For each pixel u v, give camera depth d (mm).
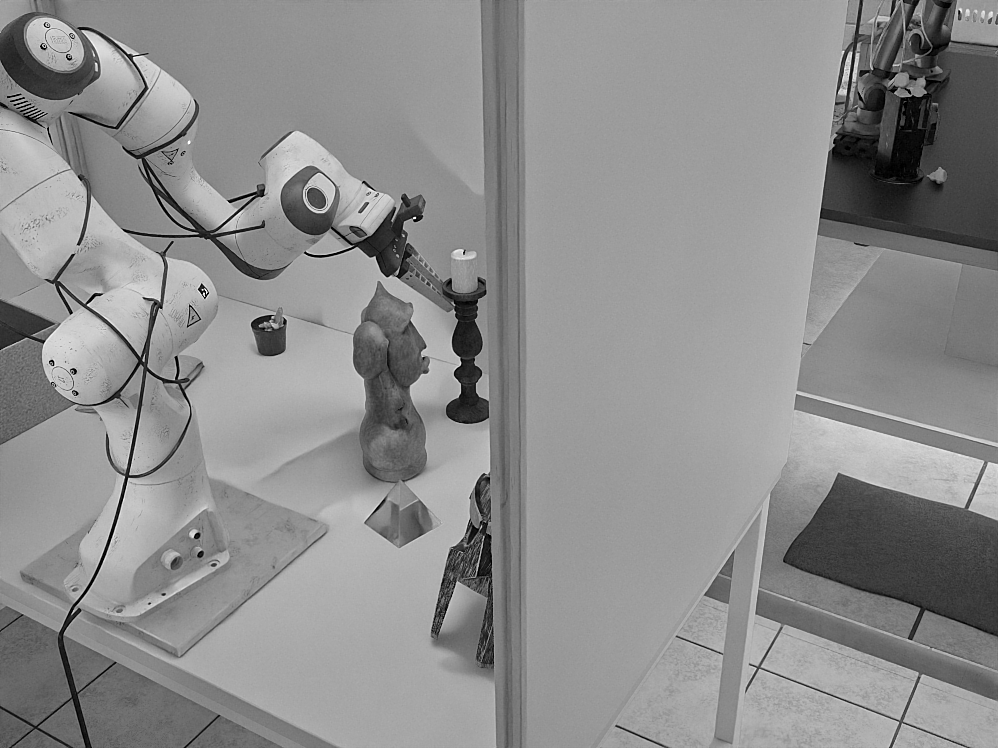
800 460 3167
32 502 1712
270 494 1721
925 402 2969
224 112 2072
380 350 1645
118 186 2314
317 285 2142
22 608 1591
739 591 1878
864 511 2955
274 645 1447
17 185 1331
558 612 1109
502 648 1081
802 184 1462
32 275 2328
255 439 1849
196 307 1443
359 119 1918
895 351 3199
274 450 1822
